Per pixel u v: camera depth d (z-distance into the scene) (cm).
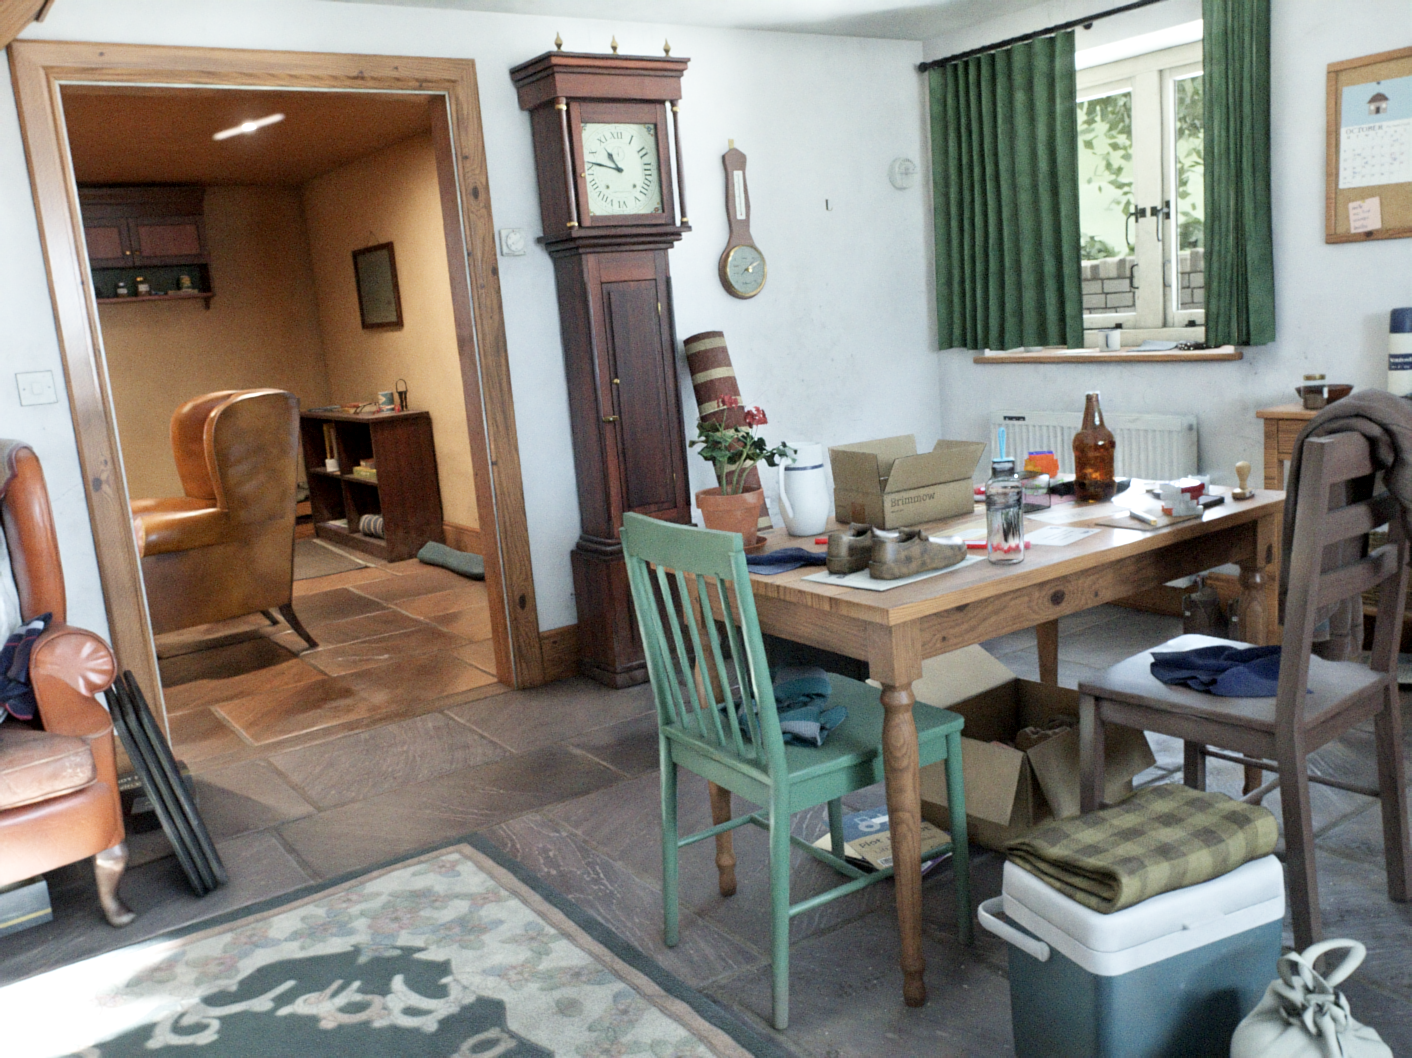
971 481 268.2
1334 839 265.7
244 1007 233.1
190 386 768.9
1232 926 184.2
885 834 277.6
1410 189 354.3
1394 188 357.8
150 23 337.3
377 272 704.4
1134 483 289.2
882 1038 208.6
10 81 320.0
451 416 655.6
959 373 512.4
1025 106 454.2
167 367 760.2
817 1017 216.4
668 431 422.1
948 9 443.8
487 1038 216.3
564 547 427.7
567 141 383.5
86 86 332.4
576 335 408.2
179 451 520.6
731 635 206.1
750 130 454.5
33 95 321.4
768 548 249.7
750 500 243.0
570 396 419.0
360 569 661.1
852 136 482.4
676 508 427.3
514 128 401.3
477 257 396.6
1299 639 206.3
